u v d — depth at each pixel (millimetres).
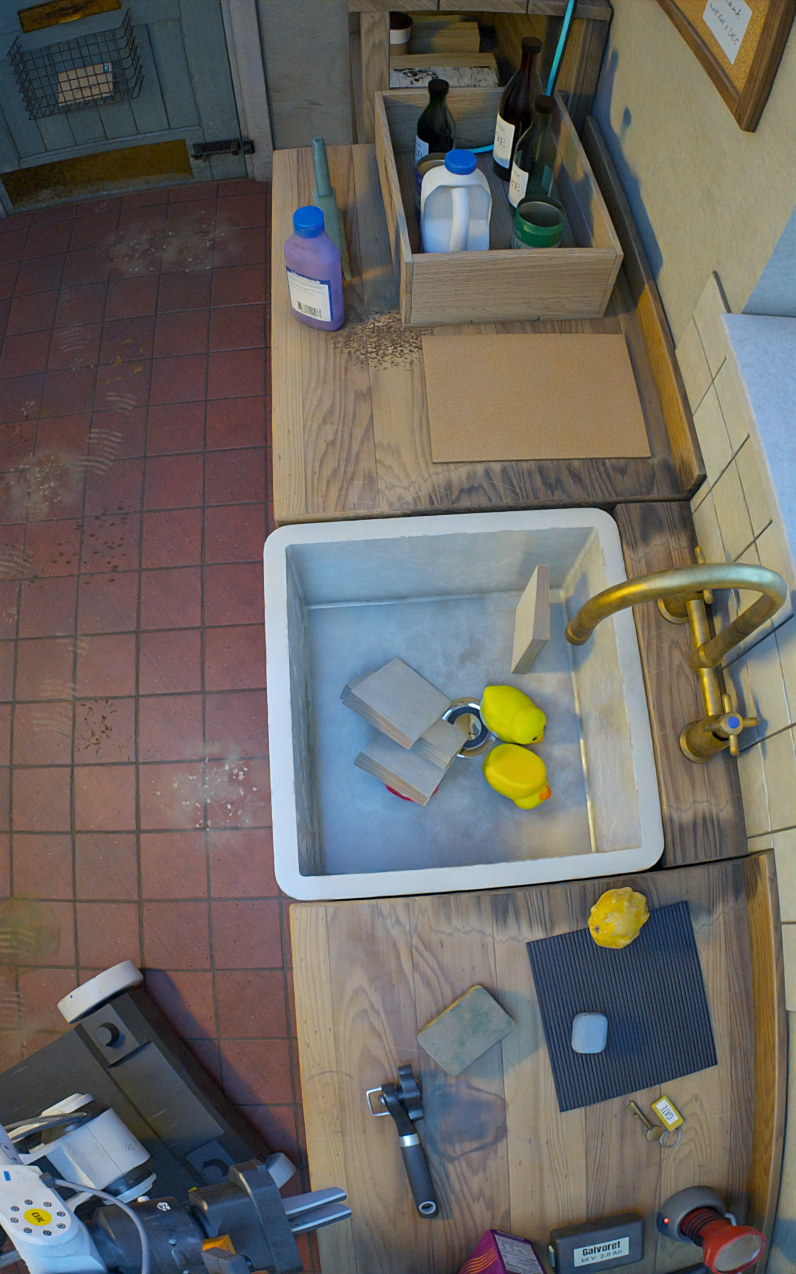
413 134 1286
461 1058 869
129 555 2078
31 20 1706
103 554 2080
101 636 2010
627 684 1052
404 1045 904
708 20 751
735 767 1005
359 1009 918
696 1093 872
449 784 1237
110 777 1901
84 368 2264
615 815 1102
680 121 953
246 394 2224
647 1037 896
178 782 1897
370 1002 921
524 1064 894
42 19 1715
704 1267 754
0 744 1924
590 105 1289
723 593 1030
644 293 1170
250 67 2035
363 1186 844
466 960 936
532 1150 857
